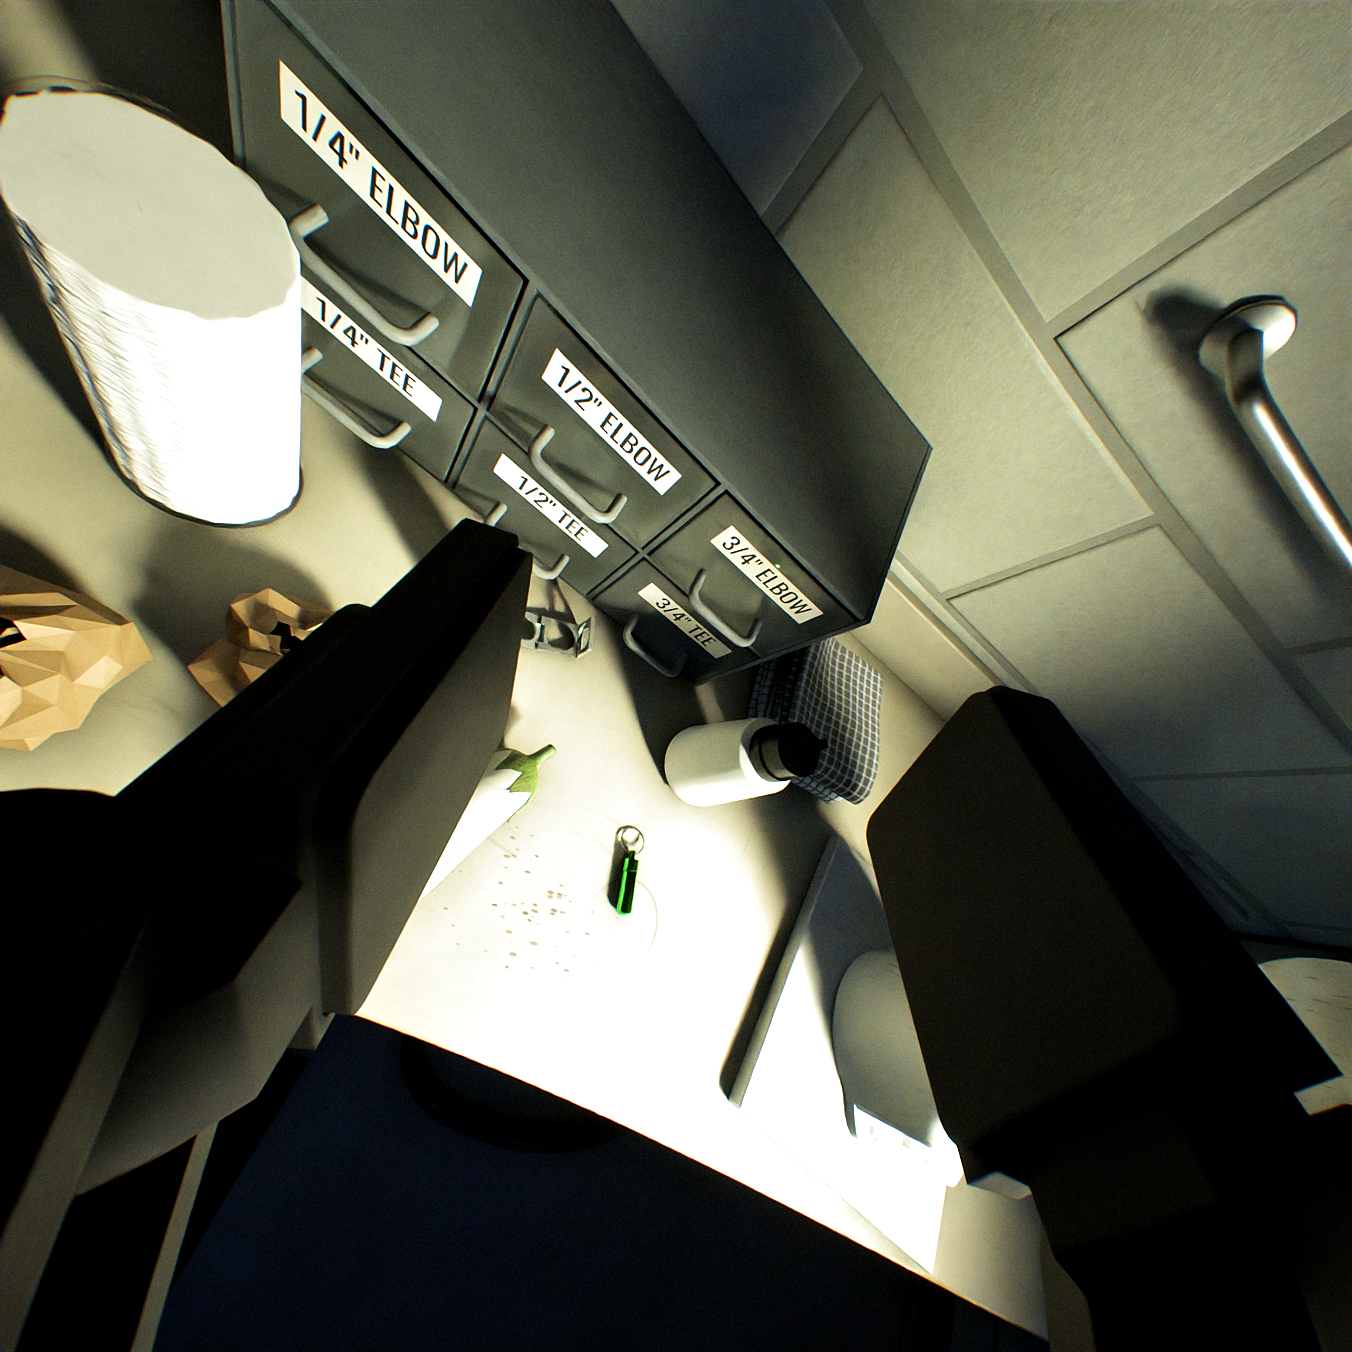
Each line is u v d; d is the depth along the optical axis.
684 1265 1.384
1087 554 0.594
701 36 0.422
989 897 0.061
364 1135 1.118
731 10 0.408
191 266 0.269
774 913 0.611
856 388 0.482
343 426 0.479
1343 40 0.337
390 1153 1.133
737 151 0.458
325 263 0.345
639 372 0.354
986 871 0.062
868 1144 0.579
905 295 0.481
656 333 0.369
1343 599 0.550
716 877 0.580
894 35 0.389
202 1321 0.983
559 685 0.529
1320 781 0.724
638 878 0.533
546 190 0.343
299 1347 1.033
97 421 0.402
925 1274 0.618
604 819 0.526
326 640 0.053
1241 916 0.974
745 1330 1.433
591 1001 0.488
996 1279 0.667
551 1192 1.264
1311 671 0.615
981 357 0.494
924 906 0.070
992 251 0.445
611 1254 1.305
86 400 0.402
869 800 0.731
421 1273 1.130
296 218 0.342
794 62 0.413
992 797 0.064
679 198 0.405
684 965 0.541
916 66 0.394
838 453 0.452
